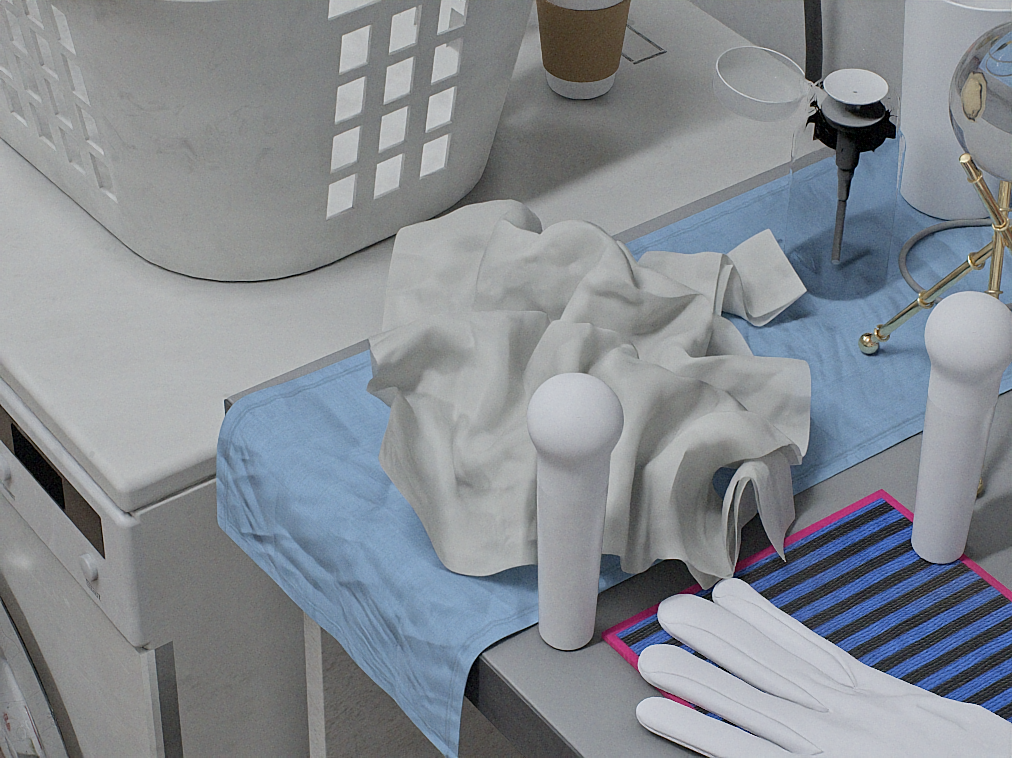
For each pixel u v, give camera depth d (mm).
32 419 1460
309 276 1527
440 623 1217
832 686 1167
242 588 1478
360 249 1546
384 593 1246
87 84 1448
